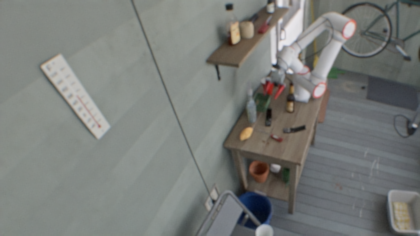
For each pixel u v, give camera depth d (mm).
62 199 571
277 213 2063
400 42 2590
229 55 1108
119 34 624
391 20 2728
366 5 2421
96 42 564
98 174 671
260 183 1982
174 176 1090
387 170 2354
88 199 648
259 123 1628
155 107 857
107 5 558
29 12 397
